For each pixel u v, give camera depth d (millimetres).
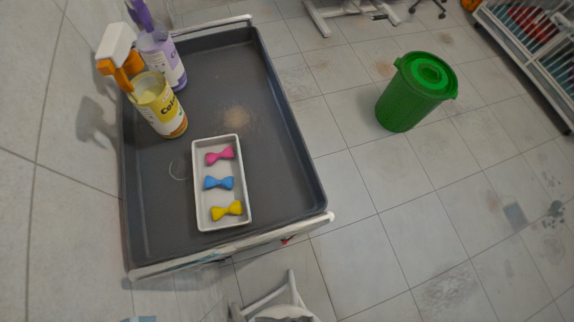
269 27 1783
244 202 427
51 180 267
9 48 239
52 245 241
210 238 403
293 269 1099
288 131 490
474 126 1449
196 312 625
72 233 278
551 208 1217
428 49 1736
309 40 1729
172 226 409
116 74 284
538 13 1590
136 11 331
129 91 314
